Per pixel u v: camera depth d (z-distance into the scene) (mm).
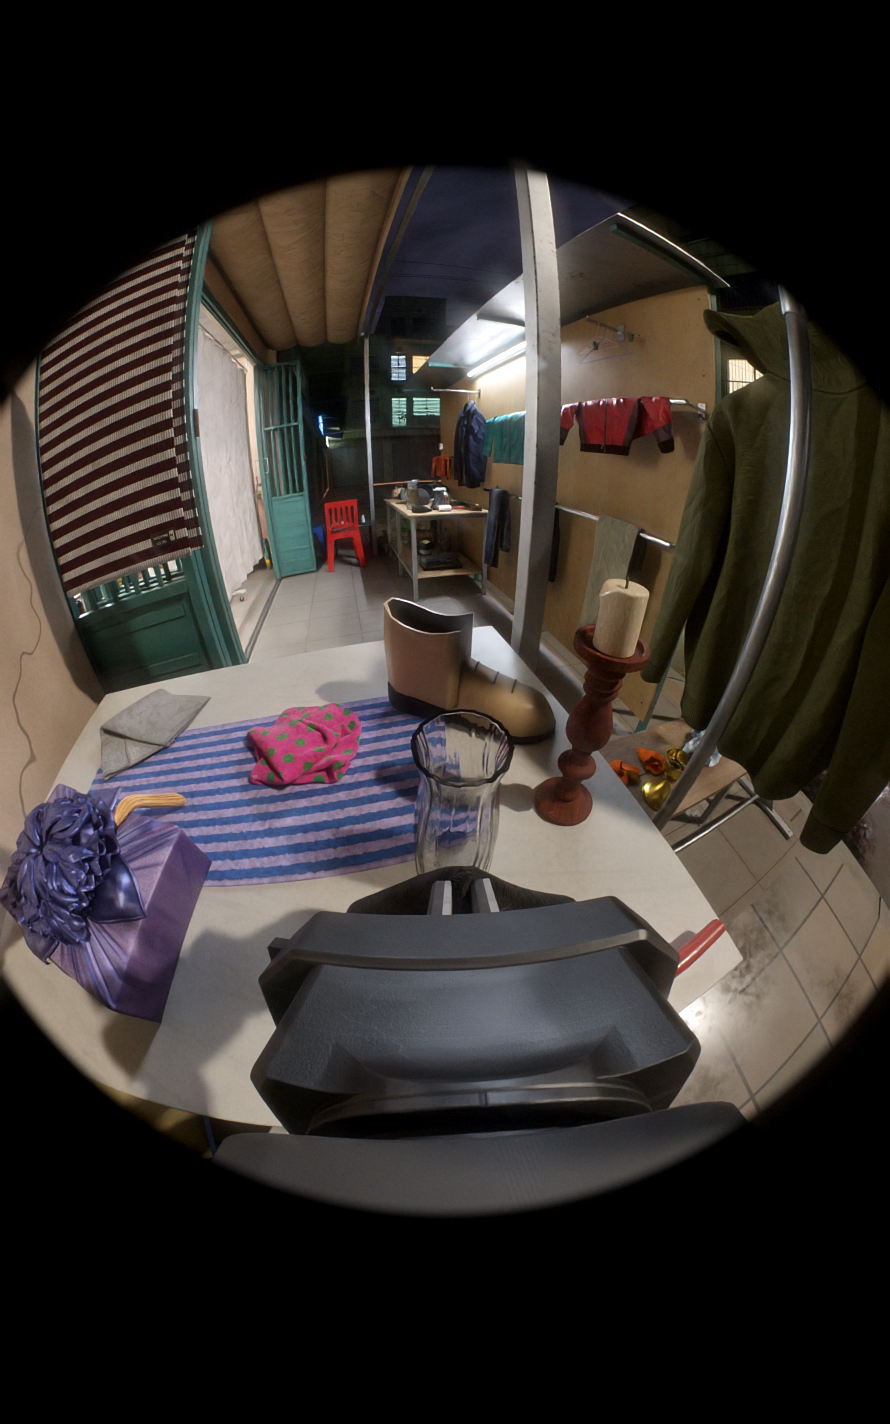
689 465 919
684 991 211
